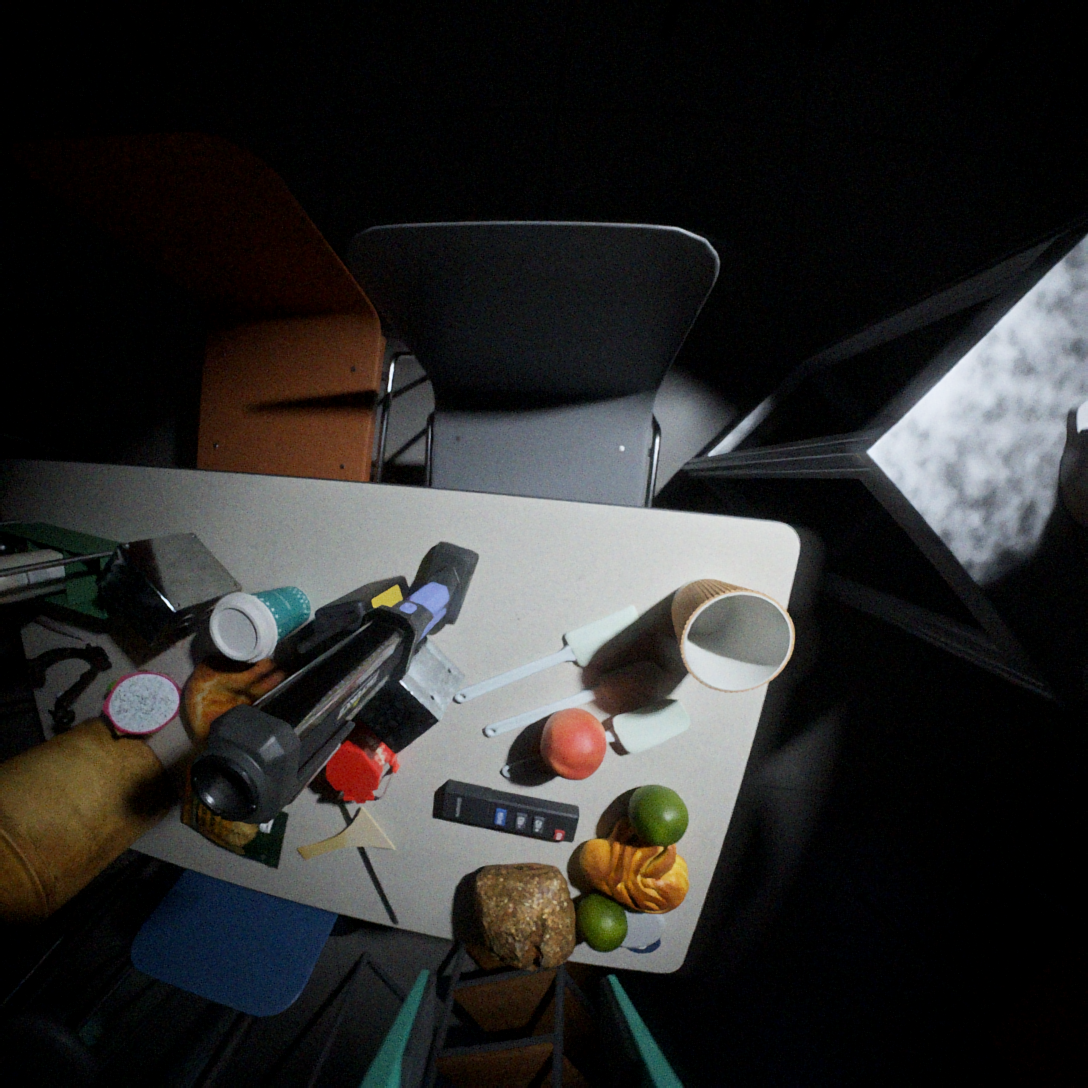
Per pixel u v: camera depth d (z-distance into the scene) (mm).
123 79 1086
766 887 1384
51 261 1235
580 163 1018
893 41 861
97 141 376
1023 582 396
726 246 1019
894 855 1304
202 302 736
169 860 679
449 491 482
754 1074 1609
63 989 2216
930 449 384
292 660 553
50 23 1074
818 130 931
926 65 862
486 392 724
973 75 812
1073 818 1202
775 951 1441
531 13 946
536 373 658
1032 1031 801
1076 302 338
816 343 1040
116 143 379
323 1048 1305
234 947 731
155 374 1270
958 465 384
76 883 476
